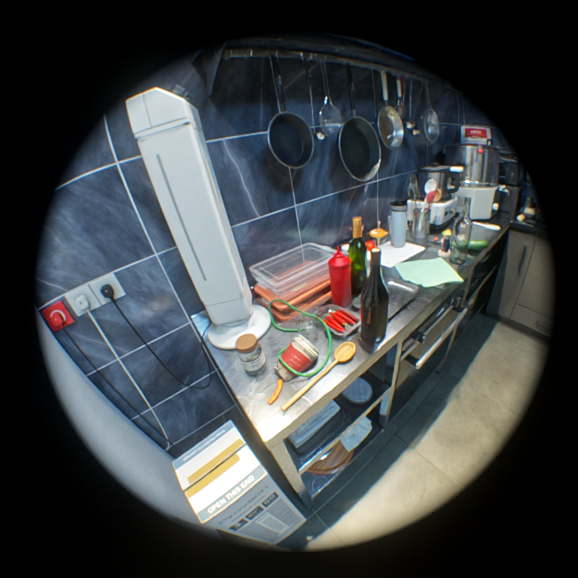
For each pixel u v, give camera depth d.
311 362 0.653
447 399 1.311
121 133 0.562
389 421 1.109
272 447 0.528
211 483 0.508
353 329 0.735
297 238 1.083
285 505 0.680
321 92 0.877
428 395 1.363
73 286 0.624
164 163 0.506
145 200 0.673
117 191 0.617
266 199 0.919
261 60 0.696
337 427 0.774
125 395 0.841
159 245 0.746
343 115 0.982
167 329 0.864
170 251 0.775
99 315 0.699
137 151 0.609
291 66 0.763
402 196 1.472
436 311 0.905
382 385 0.902
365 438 1.069
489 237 1.182
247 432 1.367
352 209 1.233
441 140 1.542
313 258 1.164
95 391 0.706
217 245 0.632
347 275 0.809
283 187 0.945
